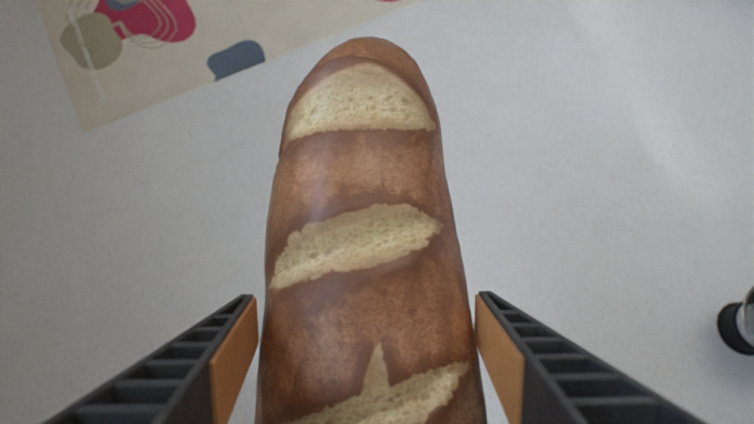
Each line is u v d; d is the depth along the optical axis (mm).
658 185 546
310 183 164
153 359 120
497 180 544
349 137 166
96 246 513
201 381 114
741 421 470
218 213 526
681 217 534
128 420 97
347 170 163
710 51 603
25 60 582
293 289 157
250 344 157
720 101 581
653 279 512
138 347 481
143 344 482
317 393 145
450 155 553
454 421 147
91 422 97
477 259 515
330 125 171
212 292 500
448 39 602
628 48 602
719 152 560
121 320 489
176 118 561
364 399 142
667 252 521
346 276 151
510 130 564
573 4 622
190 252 512
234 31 600
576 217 532
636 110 575
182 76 578
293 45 595
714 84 588
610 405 98
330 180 162
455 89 580
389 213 159
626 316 499
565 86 584
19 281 500
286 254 163
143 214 524
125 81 575
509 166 550
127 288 499
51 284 499
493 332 144
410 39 601
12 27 596
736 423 469
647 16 618
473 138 560
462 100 575
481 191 540
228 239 517
